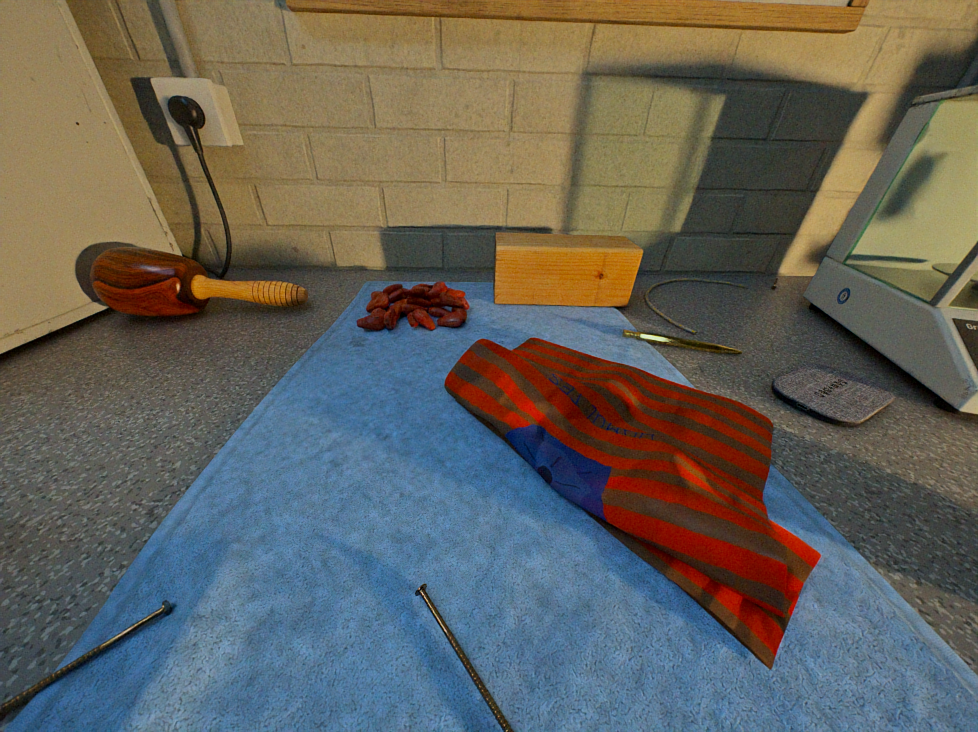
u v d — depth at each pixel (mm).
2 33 346
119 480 229
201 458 247
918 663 152
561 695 141
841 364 382
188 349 379
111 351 371
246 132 525
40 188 378
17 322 359
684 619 165
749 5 448
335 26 462
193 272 433
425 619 163
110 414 285
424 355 375
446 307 492
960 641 161
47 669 146
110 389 314
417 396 312
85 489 222
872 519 216
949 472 250
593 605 170
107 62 475
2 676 143
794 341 428
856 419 286
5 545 190
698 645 156
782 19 457
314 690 141
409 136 533
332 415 287
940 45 489
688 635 160
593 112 522
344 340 400
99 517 206
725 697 141
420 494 222
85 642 152
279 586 174
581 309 496
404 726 132
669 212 606
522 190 580
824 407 299
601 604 170
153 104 503
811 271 674
